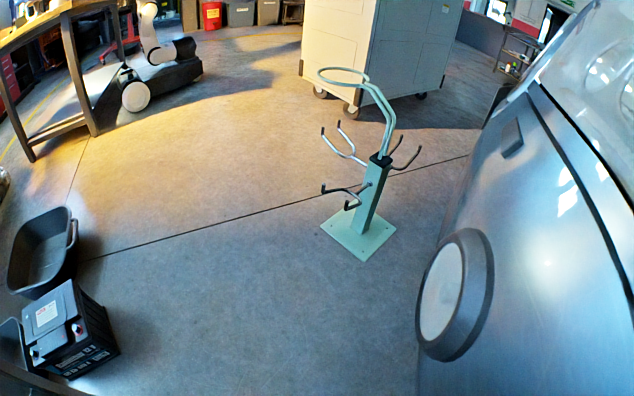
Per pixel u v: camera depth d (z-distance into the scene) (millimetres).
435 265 232
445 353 155
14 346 346
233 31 3272
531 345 94
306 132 1337
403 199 1055
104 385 429
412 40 1220
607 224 77
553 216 119
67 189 899
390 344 644
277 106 1523
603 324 59
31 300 503
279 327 660
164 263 745
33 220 621
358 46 1111
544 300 100
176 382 502
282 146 1232
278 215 938
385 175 739
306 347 627
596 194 89
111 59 2540
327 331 664
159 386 482
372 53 1114
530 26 3824
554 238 111
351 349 631
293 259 818
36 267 594
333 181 1091
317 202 1000
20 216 726
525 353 94
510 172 180
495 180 194
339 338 652
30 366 300
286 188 1037
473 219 207
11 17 1191
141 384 470
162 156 1116
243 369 564
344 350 628
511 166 183
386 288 771
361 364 602
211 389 511
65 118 1063
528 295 112
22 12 541
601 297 66
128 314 601
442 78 1685
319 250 851
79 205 847
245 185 1028
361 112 1564
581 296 79
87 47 3477
